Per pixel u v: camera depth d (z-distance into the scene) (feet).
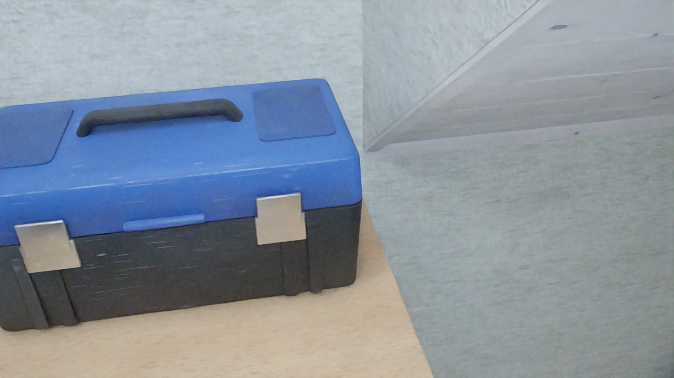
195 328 1.926
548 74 1.744
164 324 1.944
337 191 1.836
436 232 3.233
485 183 3.118
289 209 1.816
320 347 1.846
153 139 1.869
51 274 1.808
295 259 1.955
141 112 1.895
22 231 1.703
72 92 2.515
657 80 2.055
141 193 1.731
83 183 1.696
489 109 2.229
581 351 3.962
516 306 3.636
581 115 2.693
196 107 1.916
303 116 1.962
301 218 1.841
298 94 2.108
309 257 1.939
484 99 2.015
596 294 3.700
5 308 1.868
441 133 2.722
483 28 1.331
